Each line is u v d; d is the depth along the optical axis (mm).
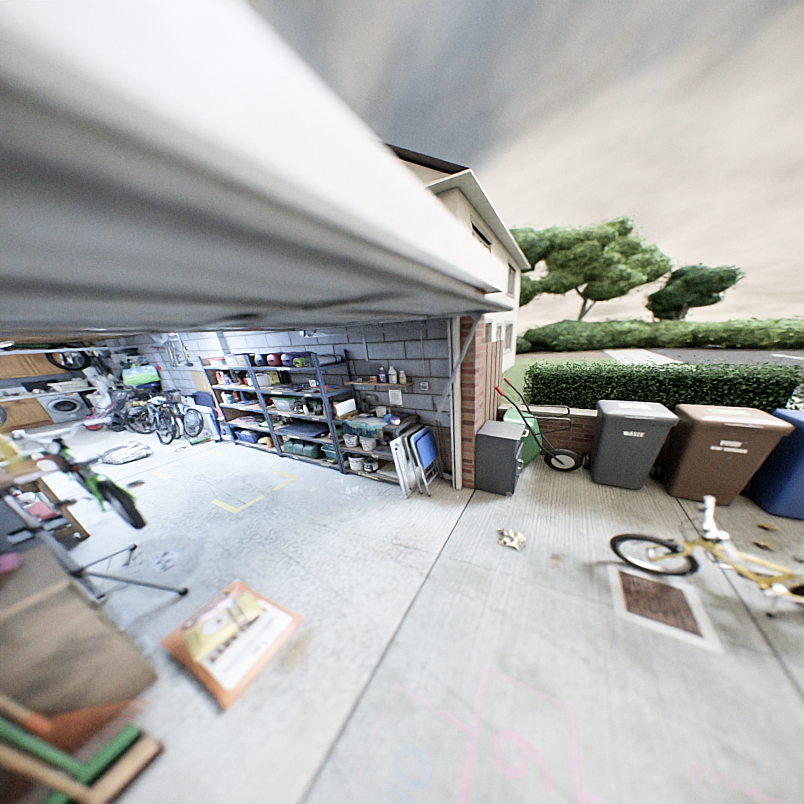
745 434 1868
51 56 274
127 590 1718
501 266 1910
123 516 1455
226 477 3118
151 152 402
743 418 1879
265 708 1123
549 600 1498
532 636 1328
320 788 915
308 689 1177
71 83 302
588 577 1621
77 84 304
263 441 3800
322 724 1067
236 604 1420
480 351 2147
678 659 1205
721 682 1121
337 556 1889
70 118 336
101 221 229
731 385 2489
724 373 2475
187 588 1707
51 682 959
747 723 1004
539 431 2918
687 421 2065
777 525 1933
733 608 1402
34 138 166
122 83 293
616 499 2323
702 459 2061
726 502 2123
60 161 176
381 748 996
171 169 424
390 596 1575
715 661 1190
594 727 1016
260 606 1470
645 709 1056
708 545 1362
